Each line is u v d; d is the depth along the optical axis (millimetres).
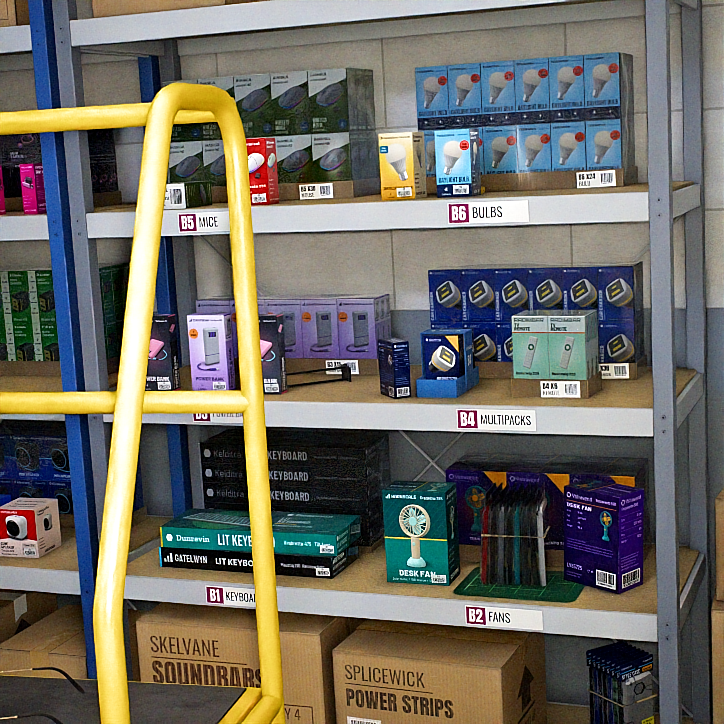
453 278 2813
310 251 3089
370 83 2903
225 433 3145
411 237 2995
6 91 3311
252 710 1479
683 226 2779
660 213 2343
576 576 2656
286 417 2673
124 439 1142
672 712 2484
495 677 2638
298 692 2794
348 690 2773
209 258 3185
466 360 2655
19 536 3045
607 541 2589
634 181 2719
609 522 2579
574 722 2934
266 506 1480
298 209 2591
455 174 2556
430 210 2496
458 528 2847
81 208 2762
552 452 2958
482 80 2698
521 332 2570
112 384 2997
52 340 3137
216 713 1462
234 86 2878
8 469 3318
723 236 2753
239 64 3076
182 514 2995
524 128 2682
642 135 2778
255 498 1475
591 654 2814
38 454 3279
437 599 2621
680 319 2810
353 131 2820
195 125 2928
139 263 1183
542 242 2891
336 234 3059
